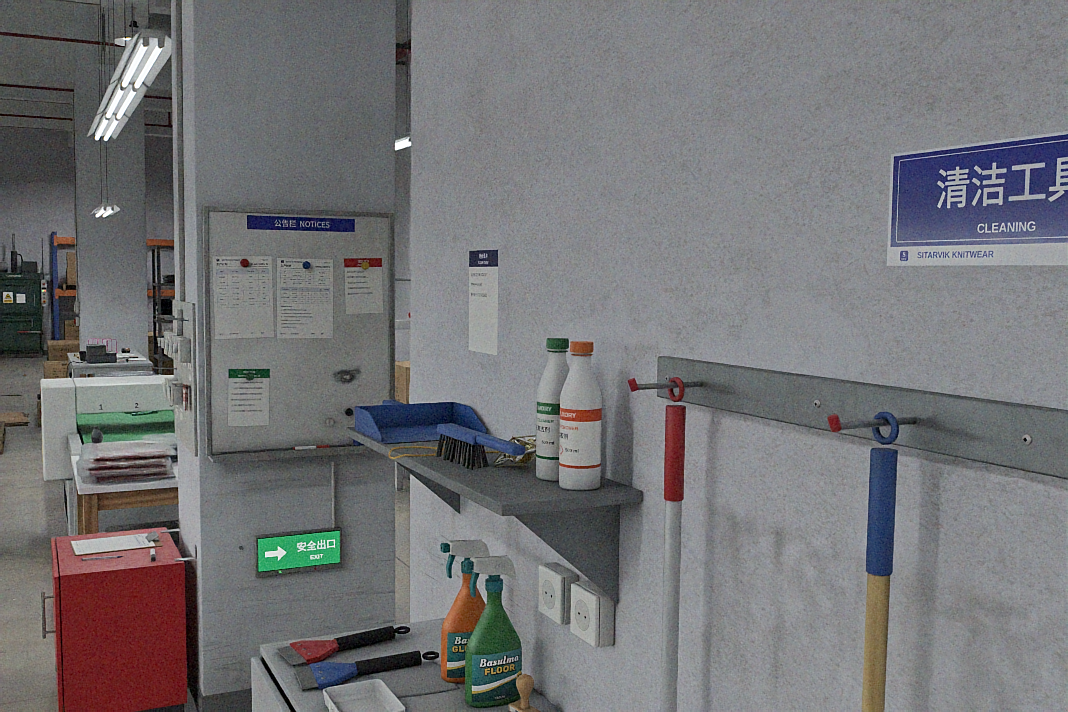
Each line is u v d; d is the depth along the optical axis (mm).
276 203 3754
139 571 3695
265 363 3744
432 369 2369
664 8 1478
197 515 3766
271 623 3867
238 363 3700
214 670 3784
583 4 1691
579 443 1541
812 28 1202
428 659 2004
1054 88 921
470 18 2117
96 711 3664
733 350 1354
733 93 1340
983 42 988
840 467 1180
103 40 10219
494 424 2060
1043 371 939
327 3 3780
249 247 3686
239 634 3816
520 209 1926
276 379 3767
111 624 3665
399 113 10092
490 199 2049
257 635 3847
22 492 7643
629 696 1615
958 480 1029
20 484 7927
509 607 2017
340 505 3953
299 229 3761
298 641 2097
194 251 3661
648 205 1530
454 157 2215
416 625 2250
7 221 19597
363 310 3894
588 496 1518
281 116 3737
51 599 5167
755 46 1297
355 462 3967
